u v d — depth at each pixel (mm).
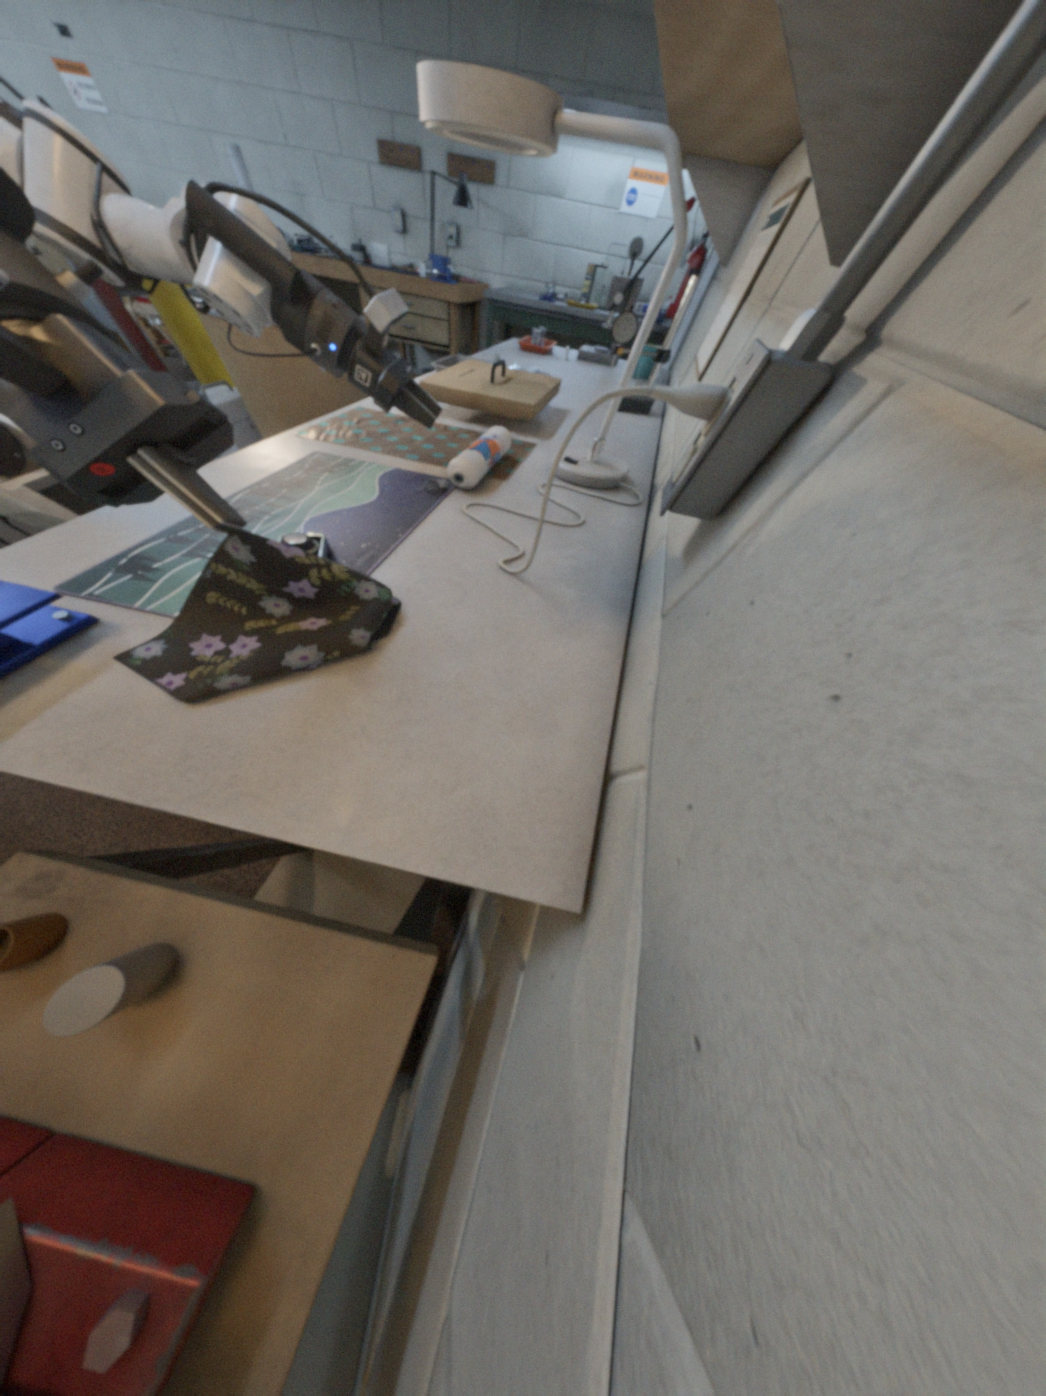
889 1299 59
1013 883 64
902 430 130
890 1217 62
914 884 77
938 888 73
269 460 530
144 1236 174
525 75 1896
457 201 2124
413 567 412
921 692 90
